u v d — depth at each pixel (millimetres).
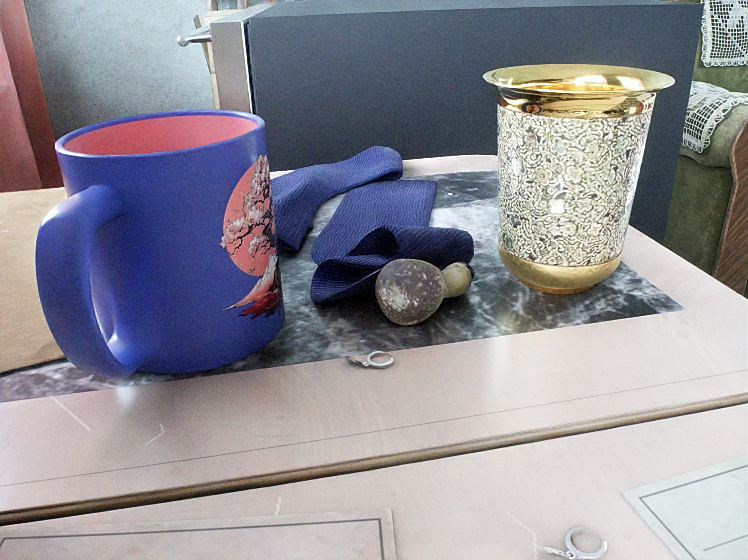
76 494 214
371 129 786
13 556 188
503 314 317
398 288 298
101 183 240
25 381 277
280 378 273
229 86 754
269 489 214
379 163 537
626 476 212
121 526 199
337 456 227
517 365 275
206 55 1550
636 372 267
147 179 237
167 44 1922
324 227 435
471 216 444
